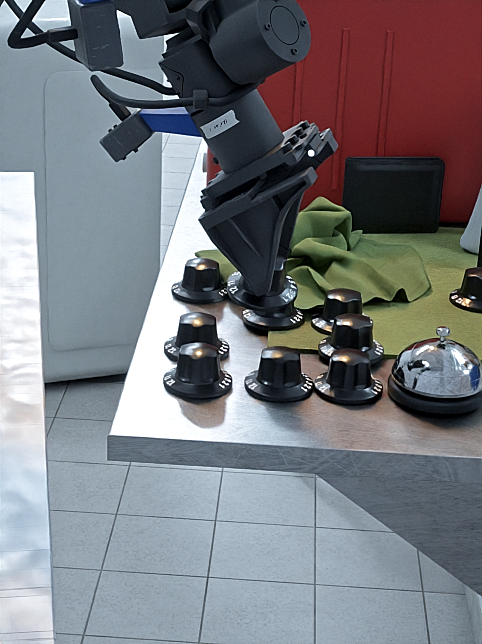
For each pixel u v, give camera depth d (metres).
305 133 1.044
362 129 1.529
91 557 2.501
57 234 2.982
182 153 5.101
